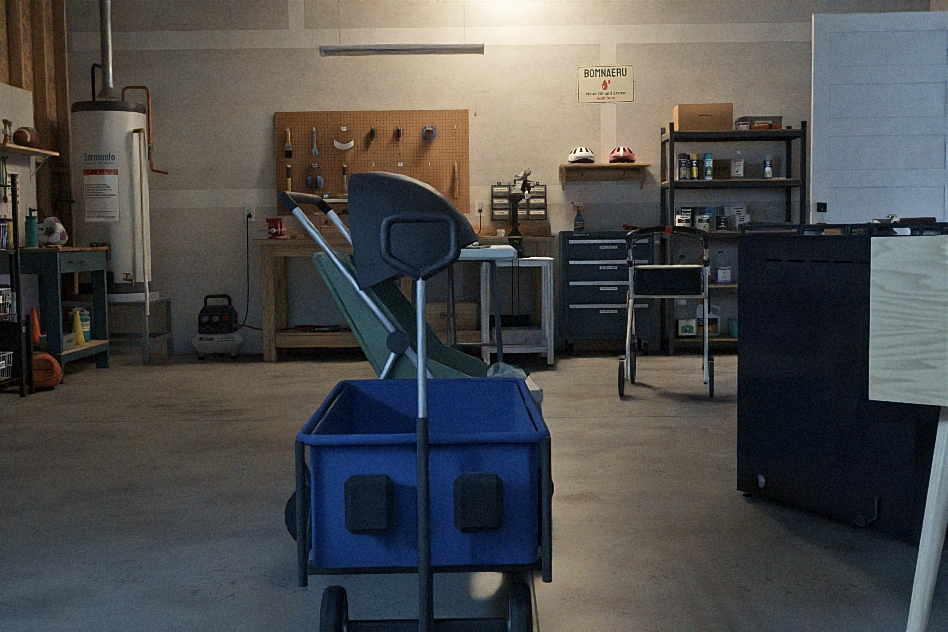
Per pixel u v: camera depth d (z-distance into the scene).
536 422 2.418
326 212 3.681
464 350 8.795
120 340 8.097
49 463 4.598
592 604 2.781
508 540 2.300
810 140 8.637
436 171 8.667
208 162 8.709
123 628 2.647
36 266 7.030
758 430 3.788
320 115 8.646
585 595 2.850
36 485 4.191
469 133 8.666
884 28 7.924
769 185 8.210
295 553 3.256
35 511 3.792
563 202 8.697
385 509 2.239
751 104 8.622
